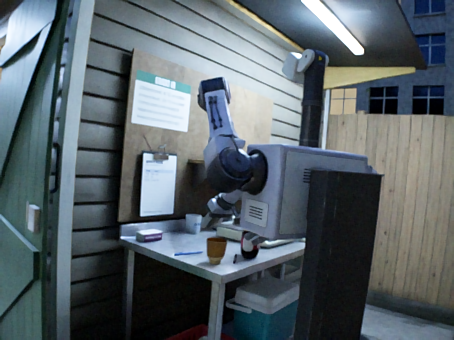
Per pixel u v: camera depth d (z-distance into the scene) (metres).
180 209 1.845
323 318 0.785
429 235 2.898
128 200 1.575
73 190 1.381
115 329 1.599
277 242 1.638
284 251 1.560
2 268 1.459
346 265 0.809
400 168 3.089
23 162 1.210
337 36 2.391
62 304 1.364
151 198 1.653
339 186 0.778
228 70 2.121
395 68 2.834
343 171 0.781
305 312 0.807
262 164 0.881
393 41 2.272
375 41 2.344
